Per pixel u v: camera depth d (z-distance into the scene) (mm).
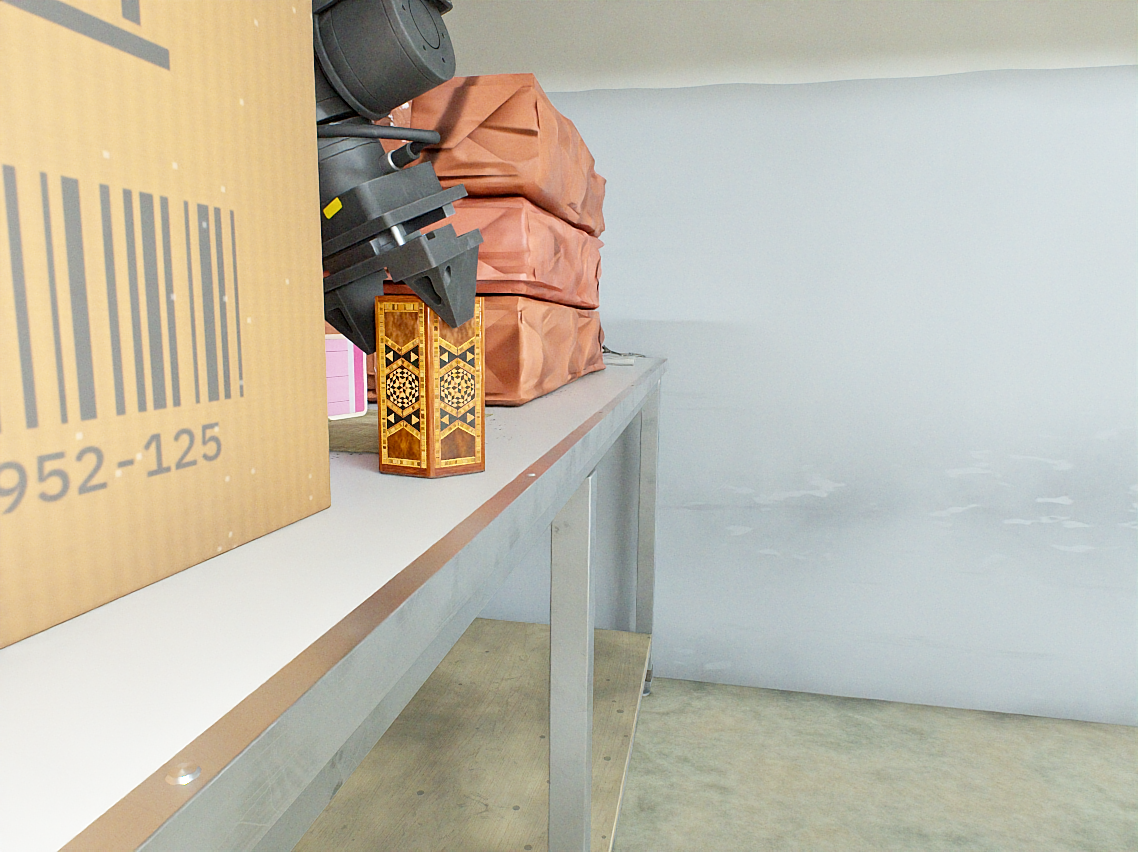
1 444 207
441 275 387
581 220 1052
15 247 208
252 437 308
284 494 331
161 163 255
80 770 156
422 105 730
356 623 229
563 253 887
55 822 140
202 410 280
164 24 253
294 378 333
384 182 389
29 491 215
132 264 246
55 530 224
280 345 323
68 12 219
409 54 360
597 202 1179
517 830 1075
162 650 211
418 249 372
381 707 273
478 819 1098
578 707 763
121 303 243
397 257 381
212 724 173
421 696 1450
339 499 385
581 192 976
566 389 975
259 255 307
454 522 345
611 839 1060
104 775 154
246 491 306
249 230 300
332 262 409
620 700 1442
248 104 296
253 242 303
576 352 1053
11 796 147
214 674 198
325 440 360
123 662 204
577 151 911
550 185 763
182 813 143
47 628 223
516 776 1201
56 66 217
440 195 406
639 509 1714
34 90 211
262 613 238
